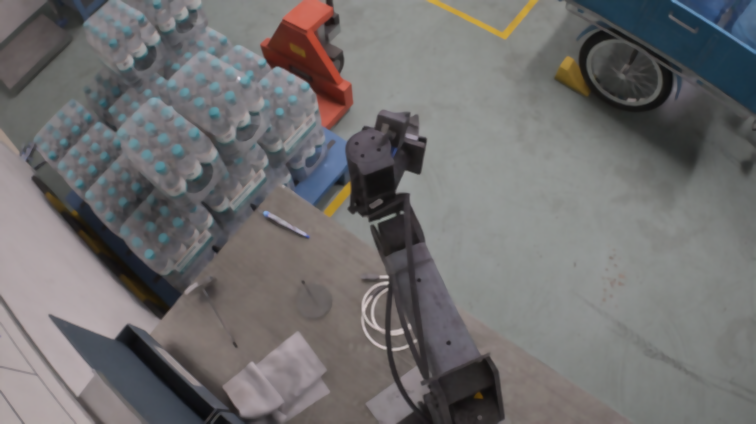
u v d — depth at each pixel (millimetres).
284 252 1100
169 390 863
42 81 2470
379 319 1035
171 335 1020
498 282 1947
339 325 1030
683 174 2147
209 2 2662
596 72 2403
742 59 1501
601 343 1830
